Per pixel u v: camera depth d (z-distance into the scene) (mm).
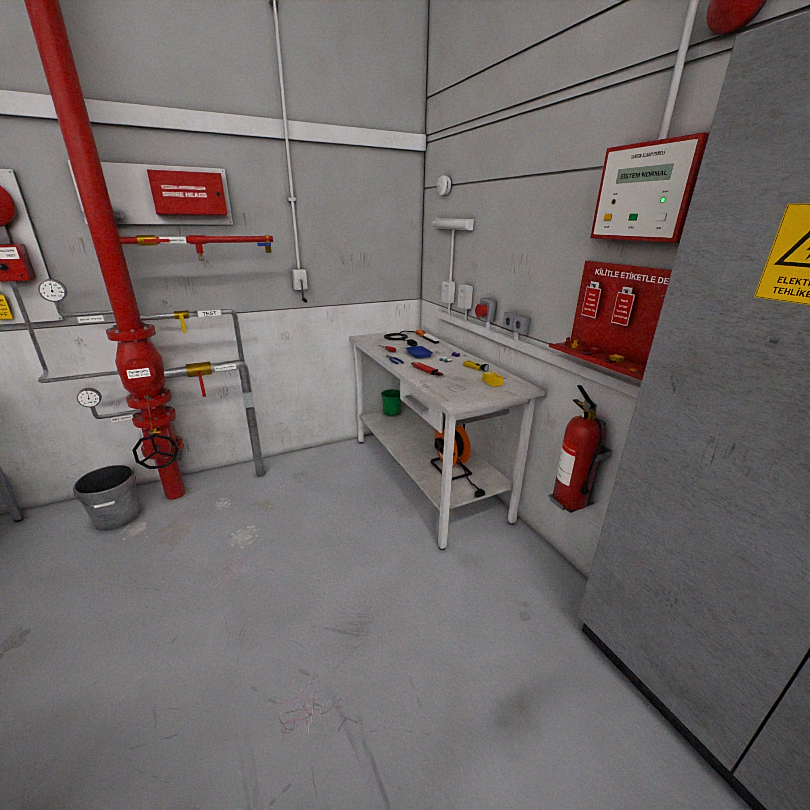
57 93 1681
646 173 1346
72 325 2223
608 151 1452
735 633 1144
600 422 1722
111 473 2405
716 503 1130
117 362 2132
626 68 1443
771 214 917
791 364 931
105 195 1880
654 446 1267
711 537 1158
